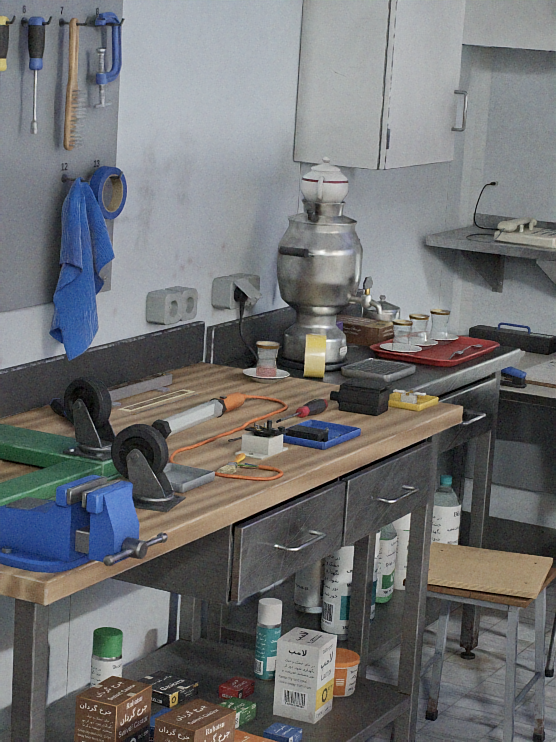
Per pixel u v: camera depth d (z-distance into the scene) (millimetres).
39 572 2907
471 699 4974
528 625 5589
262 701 4277
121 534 2886
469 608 5244
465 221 5941
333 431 3935
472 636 5253
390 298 5553
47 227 3934
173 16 4274
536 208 5846
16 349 3926
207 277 4584
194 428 3900
